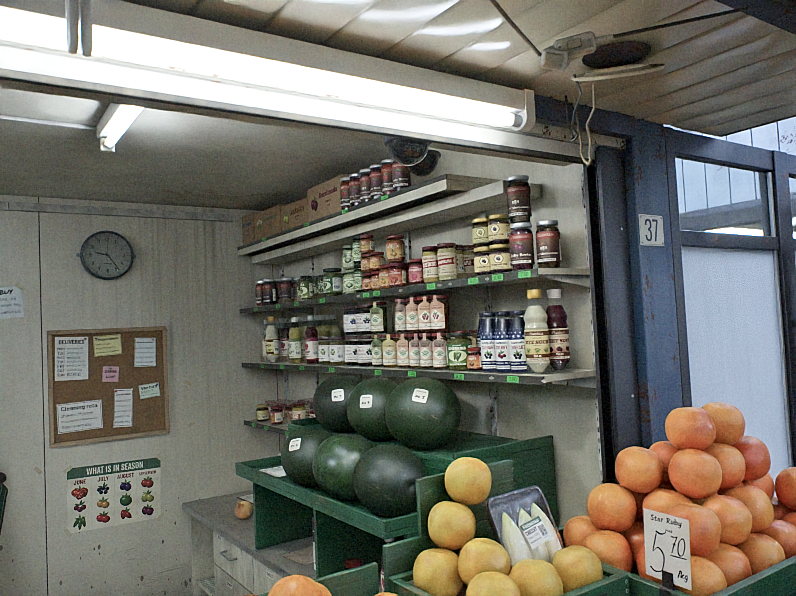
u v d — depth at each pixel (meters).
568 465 2.091
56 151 2.470
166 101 1.152
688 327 1.937
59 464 3.190
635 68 1.300
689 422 1.395
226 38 1.096
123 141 2.387
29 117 2.088
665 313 1.829
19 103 1.963
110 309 3.365
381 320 2.582
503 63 1.391
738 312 2.094
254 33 1.125
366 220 2.929
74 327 3.267
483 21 1.182
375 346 2.580
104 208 3.356
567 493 2.096
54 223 3.248
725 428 1.445
